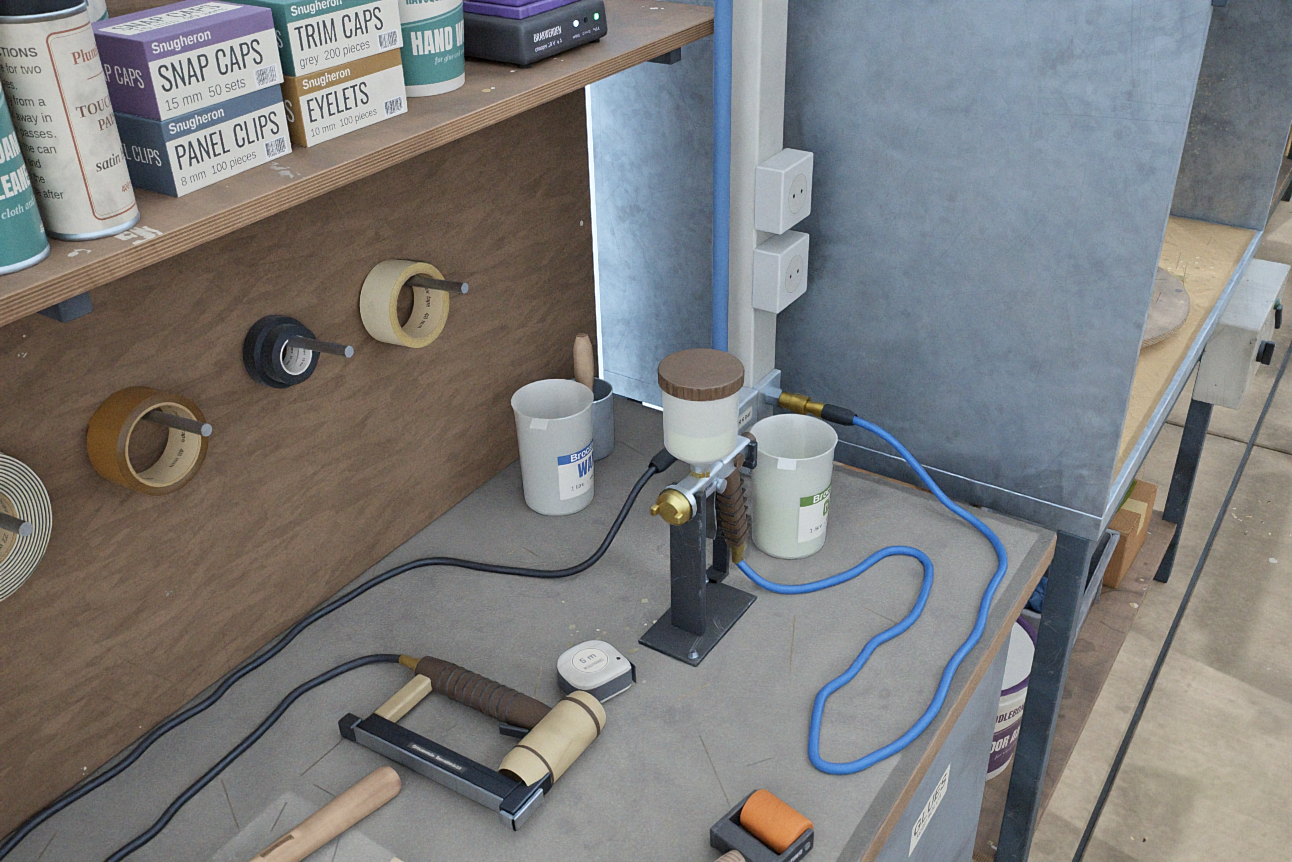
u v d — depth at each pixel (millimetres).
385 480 1525
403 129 1088
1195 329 2077
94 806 1218
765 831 1139
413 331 1444
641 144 1751
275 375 1267
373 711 1326
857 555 1549
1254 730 2488
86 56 827
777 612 1456
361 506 1500
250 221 947
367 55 1074
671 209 1773
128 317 1145
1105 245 1443
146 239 873
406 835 1179
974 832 1774
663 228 1797
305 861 1155
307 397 1371
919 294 1610
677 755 1262
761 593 1487
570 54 1309
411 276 1396
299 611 1456
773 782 1227
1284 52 2289
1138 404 1863
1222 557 2986
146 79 904
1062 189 1442
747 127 1479
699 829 1178
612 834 1175
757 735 1284
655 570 1531
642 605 1472
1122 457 1735
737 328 1626
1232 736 2475
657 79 1686
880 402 1722
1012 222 1494
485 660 1393
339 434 1432
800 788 1220
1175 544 2841
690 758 1258
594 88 1752
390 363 1474
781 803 1154
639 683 1355
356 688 1357
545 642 1418
